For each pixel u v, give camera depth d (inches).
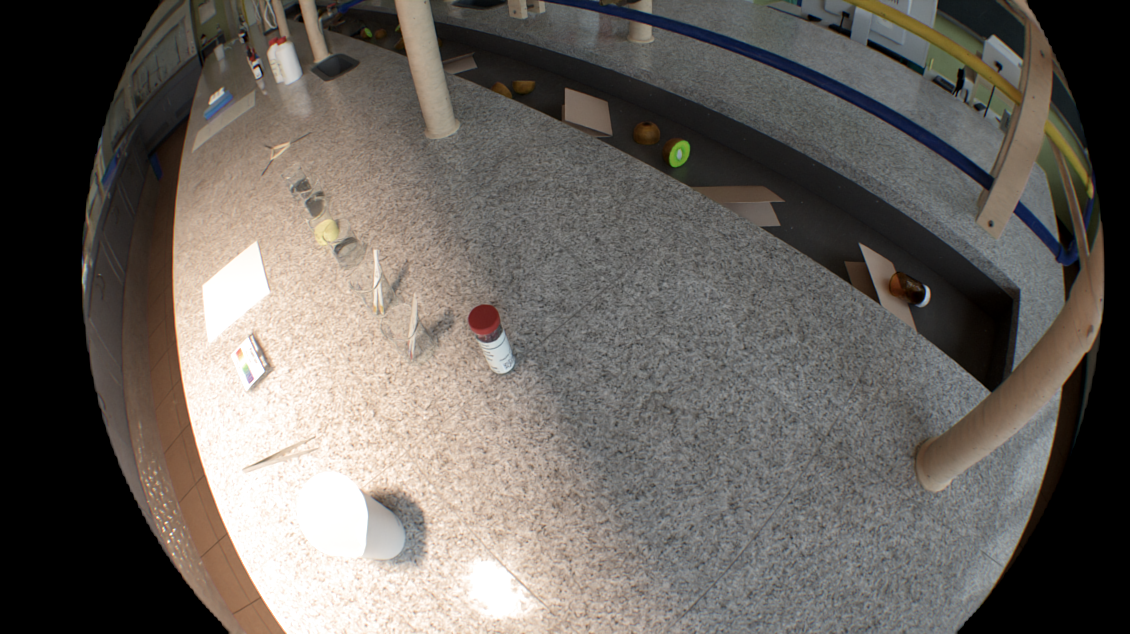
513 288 21.21
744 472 15.08
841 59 39.72
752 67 36.50
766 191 29.70
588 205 24.69
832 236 27.95
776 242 22.41
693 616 11.61
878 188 26.12
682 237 22.87
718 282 20.91
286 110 38.52
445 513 14.44
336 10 40.95
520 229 23.73
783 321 19.30
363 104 35.82
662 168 32.94
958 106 35.63
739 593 11.99
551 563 13.26
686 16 46.20
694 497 14.64
